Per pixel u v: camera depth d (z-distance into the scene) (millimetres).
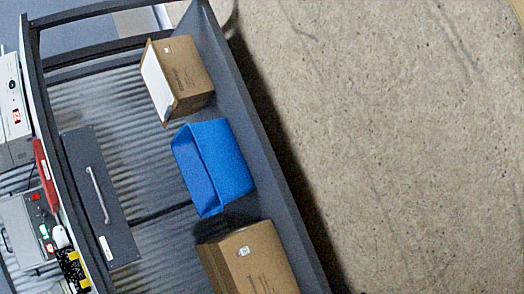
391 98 1177
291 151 1655
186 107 1696
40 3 1984
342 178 1455
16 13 1893
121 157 1874
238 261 1485
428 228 1183
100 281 1067
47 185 1097
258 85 1708
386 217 1325
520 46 754
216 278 1596
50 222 1285
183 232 1917
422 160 1143
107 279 1111
